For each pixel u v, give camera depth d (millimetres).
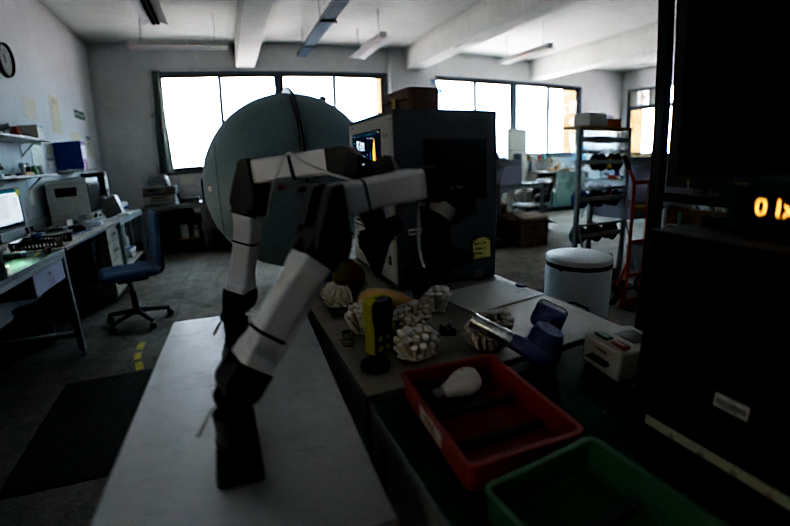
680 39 787
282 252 2166
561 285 2061
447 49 5989
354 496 551
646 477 479
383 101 7526
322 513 522
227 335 1036
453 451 559
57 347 2815
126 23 4991
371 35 6457
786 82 629
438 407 746
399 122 1306
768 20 637
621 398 738
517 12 4469
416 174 748
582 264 1977
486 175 1463
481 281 1504
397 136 1313
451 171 1408
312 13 5298
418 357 889
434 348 925
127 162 6147
